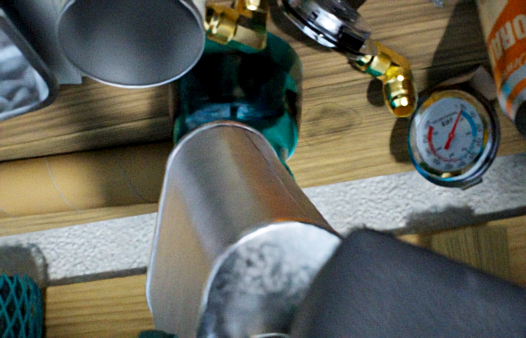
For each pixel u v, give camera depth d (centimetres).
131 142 69.9
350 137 69.9
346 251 9.2
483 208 73.1
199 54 46.6
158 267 35.4
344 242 9.3
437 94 63.8
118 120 67.8
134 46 49.9
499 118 68.3
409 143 65.5
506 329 9.1
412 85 60.6
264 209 26.5
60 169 68.3
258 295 25.6
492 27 52.2
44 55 59.9
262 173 29.9
